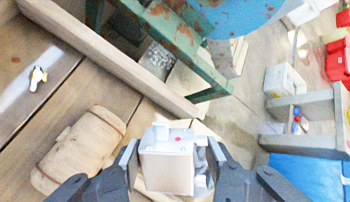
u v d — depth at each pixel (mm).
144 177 136
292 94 1927
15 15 323
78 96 351
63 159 251
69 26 305
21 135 294
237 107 1759
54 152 258
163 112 448
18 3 300
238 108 1764
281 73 1967
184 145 125
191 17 501
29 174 290
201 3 420
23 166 288
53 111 324
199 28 523
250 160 1702
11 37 315
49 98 337
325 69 3460
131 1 443
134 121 403
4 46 307
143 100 426
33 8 292
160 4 483
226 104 1679
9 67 305
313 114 1745
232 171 91
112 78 396
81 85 359
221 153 110
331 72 3331
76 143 263
